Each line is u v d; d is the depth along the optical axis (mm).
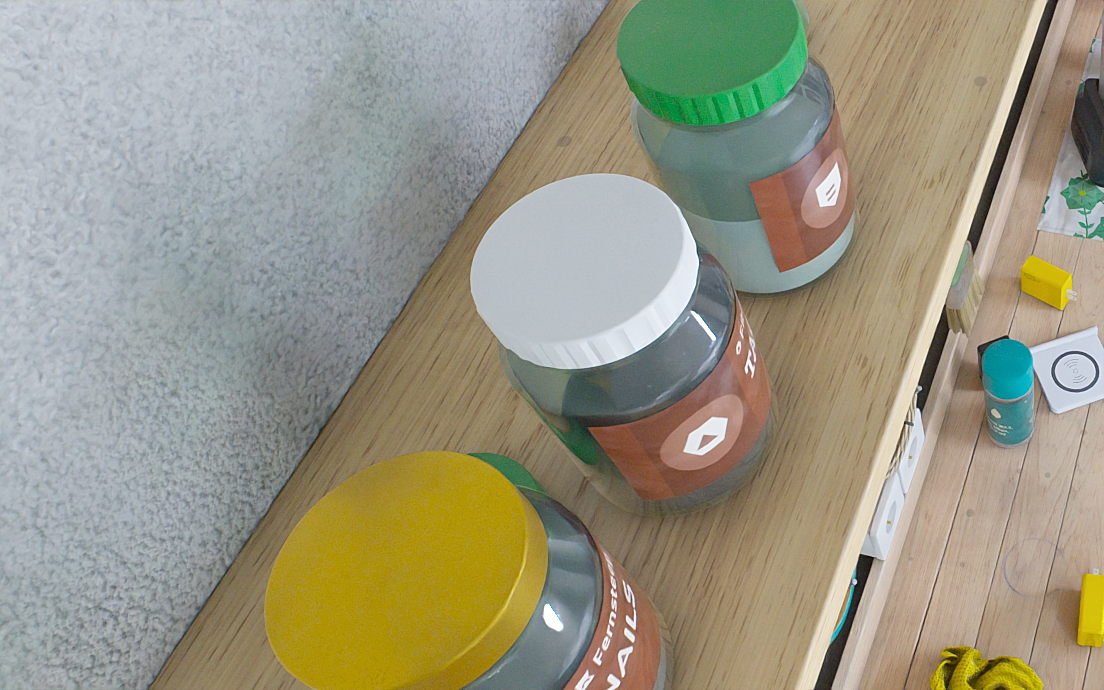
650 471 378
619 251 337
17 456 325
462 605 275
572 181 354
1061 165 1747
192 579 395
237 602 401
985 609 1345
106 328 345
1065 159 1754
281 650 270
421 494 292
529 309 326
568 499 422
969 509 1420
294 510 421
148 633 381
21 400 323
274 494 425
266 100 387
